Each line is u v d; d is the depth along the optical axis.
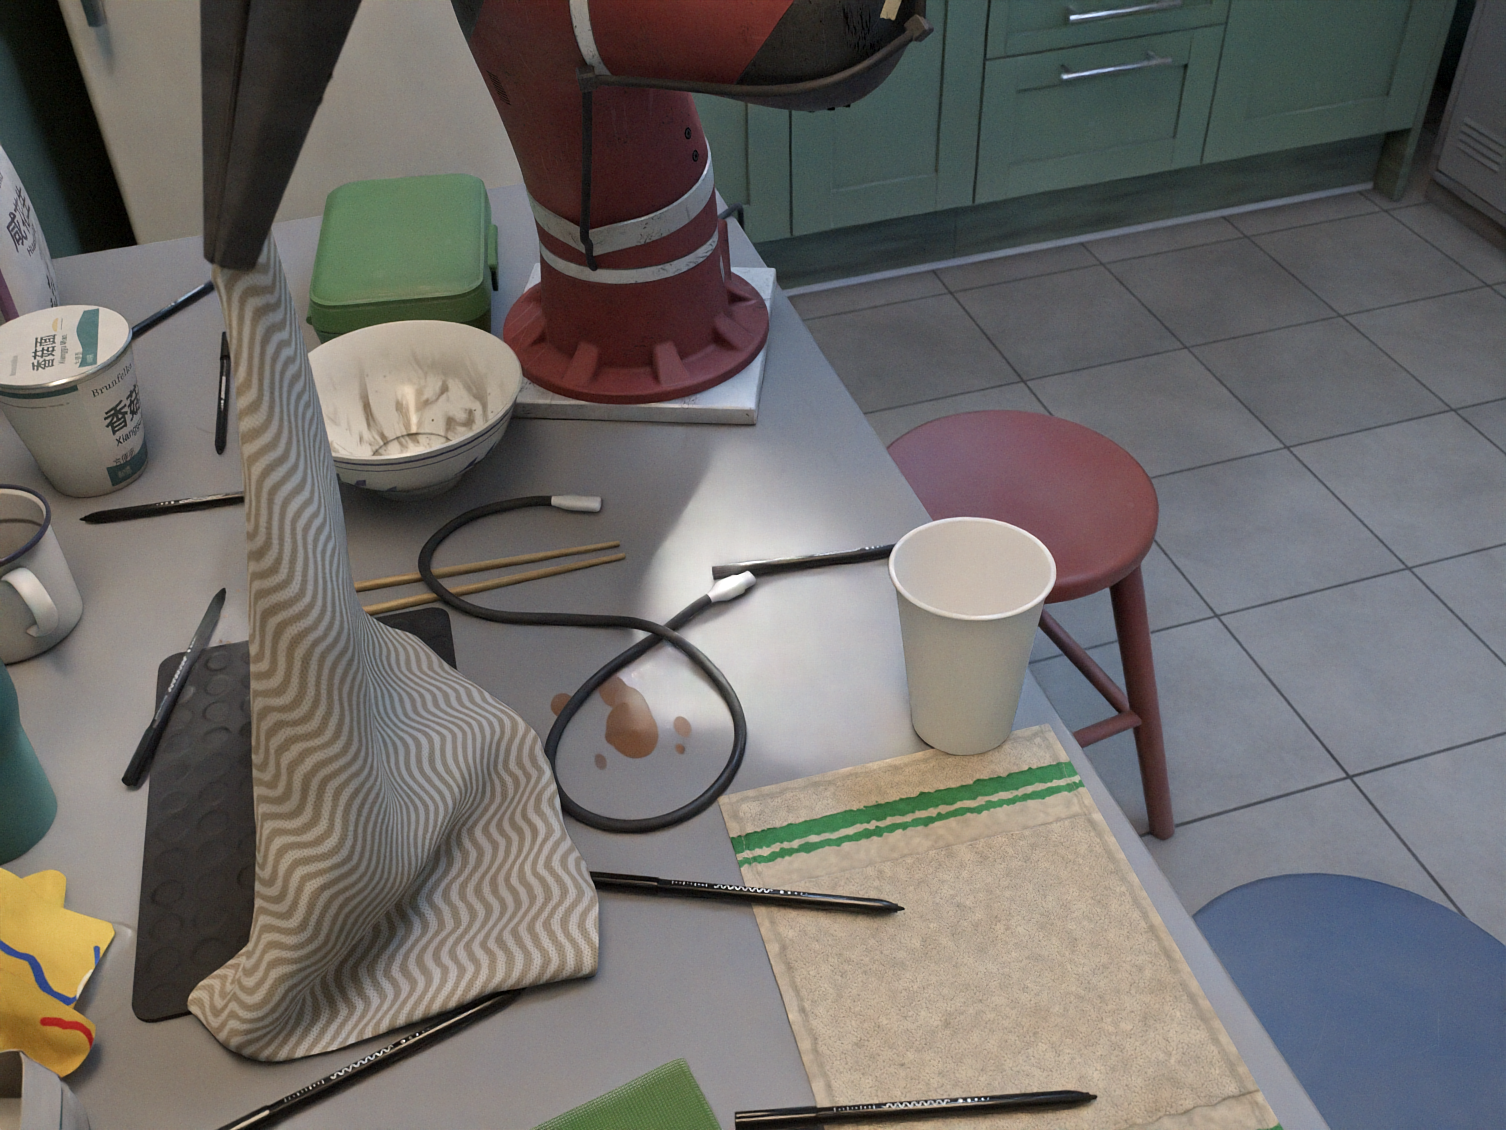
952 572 0.853
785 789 0.834
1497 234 2.720
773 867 0.793
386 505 1.044
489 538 1.013
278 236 1.350
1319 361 2.461
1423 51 2.677
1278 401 2.376
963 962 0.745
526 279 1.280
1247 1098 0.686
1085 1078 0.696
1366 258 2.714
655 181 1.039
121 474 1.057
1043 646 1.963
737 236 1.329
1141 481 1.498
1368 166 2.888
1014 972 0.740
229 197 0.545
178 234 2.073
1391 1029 1.028
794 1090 0.697
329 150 2.064
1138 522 1.449
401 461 0.965
